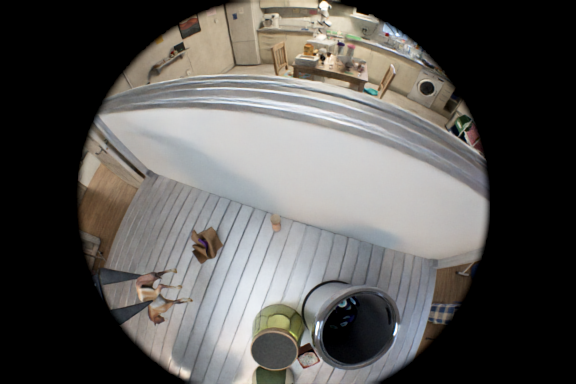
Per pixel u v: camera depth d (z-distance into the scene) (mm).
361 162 284
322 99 165
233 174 511
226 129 325
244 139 339
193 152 463
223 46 2525
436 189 250
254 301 584
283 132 287
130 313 215
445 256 513
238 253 666
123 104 265
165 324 517
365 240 651
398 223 427
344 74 1476
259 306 575
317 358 419
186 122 336
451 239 378
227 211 745
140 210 757
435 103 2307
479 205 210
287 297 589
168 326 522
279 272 632
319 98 166
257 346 318
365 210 432
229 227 713
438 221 333
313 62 1488
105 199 1764
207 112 290
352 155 278
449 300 1100
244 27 2228
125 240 686
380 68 2338
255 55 2854
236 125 305
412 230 431
